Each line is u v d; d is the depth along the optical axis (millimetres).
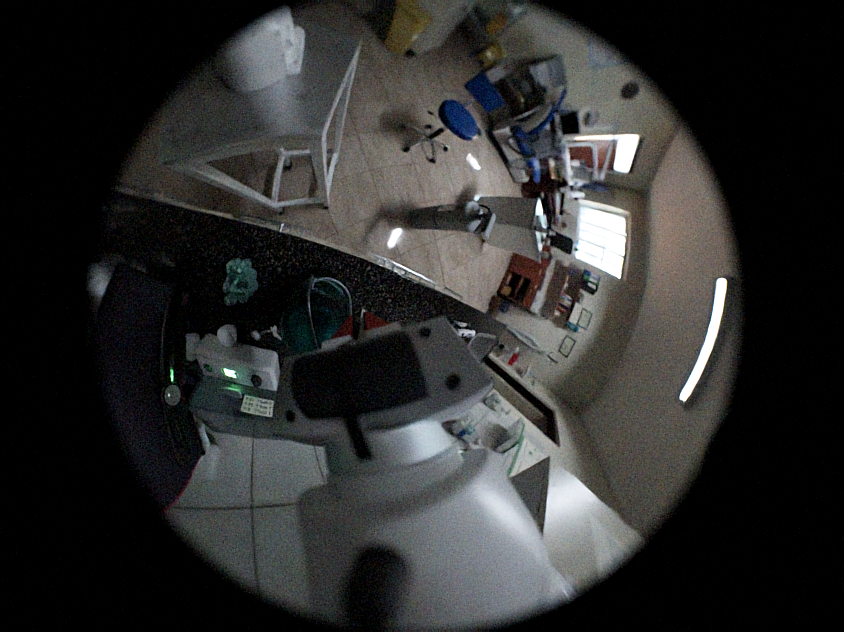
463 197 1197
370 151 589
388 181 813
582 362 1115
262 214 427
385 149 623
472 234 1507
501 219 974
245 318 145
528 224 771
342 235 875
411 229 1133
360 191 763
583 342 1186
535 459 296
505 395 1510
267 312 178
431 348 71
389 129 503
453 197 1149
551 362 1618
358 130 420
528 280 2031
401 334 61
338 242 885
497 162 1090
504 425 595
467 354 66
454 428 489
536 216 714
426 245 1285
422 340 76
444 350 70
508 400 1448
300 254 183
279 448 133
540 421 958
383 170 738
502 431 540
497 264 2076
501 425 593
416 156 759
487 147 898
